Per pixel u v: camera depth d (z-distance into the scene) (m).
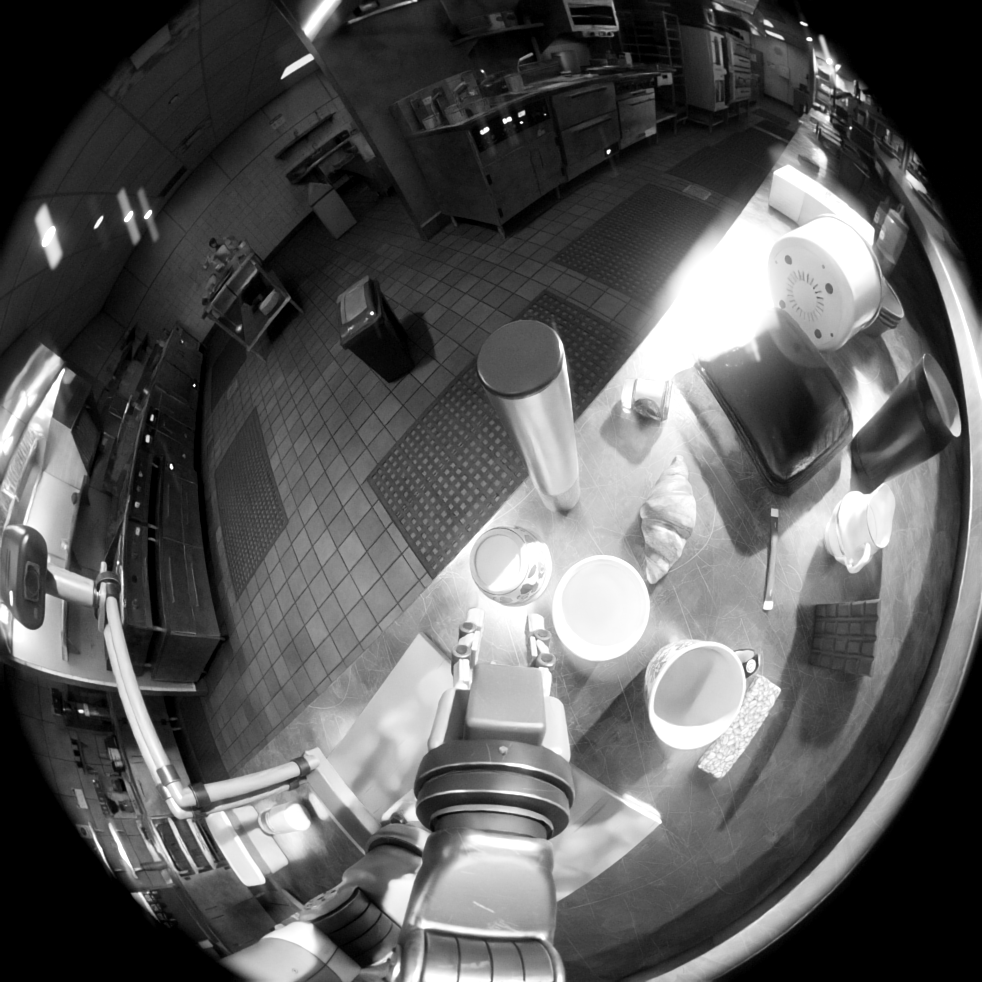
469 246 2.127
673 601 0.285
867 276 0.132
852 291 0.151
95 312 1.962
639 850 0.176
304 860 0.263
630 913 0.120
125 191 0.811
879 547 0.125
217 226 3.349
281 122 2.788
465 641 0.191
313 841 0.282
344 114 3.401
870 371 0.222
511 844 0.060
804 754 0.136
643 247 1.574
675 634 0.272
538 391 0.152
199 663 1.508
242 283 2.157
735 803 0.156
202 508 2.412
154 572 1.440
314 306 2.736
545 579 0.335
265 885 0.789
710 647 0.189
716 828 0.149
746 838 0.117
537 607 0.336
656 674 0.206
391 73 1.127
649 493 0.317
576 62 1.314
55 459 0.925
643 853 0.172
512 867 0.053
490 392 0.162
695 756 0.209
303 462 1.933
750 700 0.199
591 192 1.951
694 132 2.006
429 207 2.171
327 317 2.510
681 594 0.284
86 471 1.305
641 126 1.740
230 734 1.443
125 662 0.130
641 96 1.453
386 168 1.748
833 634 0.158
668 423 0.349
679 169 1.774
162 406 2.399
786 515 0.256
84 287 1.117
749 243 0.378
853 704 0.120
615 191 1.880
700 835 0.154
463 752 0.090
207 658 1.555
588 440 0.379
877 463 0.169
